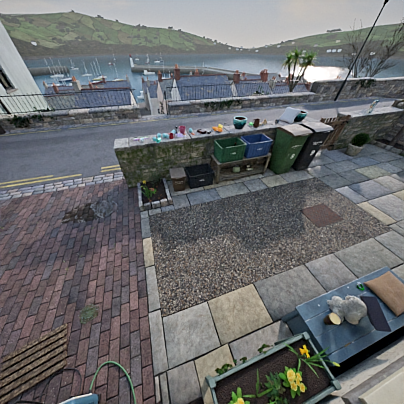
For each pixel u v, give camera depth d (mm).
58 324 1806
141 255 2408
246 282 2136
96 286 2100
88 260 2352
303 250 2475
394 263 2321
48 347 1644
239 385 1068
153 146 3112
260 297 2009
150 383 1489
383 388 845
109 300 1979
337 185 3646
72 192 3461
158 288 2082
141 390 1458
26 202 3232
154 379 1511
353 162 4388
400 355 1180
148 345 1679
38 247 2509
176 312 1894
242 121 3417
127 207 3135
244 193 3449
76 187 3583
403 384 853
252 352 1641
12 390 1457
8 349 1655
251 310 1904
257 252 2450
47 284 2112
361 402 838
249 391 1049
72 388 1467
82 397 1234
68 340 1709
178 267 2281
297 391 1038
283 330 1769
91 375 1529
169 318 1846
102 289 2069
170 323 1813
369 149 4943
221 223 2850
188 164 3647
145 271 2242
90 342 1696
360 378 1126
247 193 3446
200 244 2549
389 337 1618
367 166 4232
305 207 3145
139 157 3188
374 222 2875
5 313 1881
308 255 2415
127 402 1409
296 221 2890
